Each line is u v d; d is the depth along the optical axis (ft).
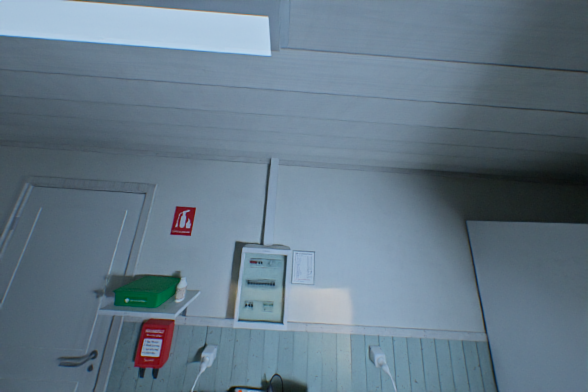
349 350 2.719
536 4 0.833
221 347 2.681
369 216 3.249
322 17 0.945
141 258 2.956
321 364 2.678
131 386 2.531
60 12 0.844
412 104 1.587
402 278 3.004
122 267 2.931
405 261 3.073
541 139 2.045
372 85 1.397
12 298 2.775
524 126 1.811
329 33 1.025
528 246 2.399
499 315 2.659
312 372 2.638
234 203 3.232
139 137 2.764
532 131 1.892
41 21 0.889
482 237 2.951
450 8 0.870
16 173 3.245
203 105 1.808
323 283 2.947
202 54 1.217
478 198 3.400
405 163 3.166
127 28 0.897
